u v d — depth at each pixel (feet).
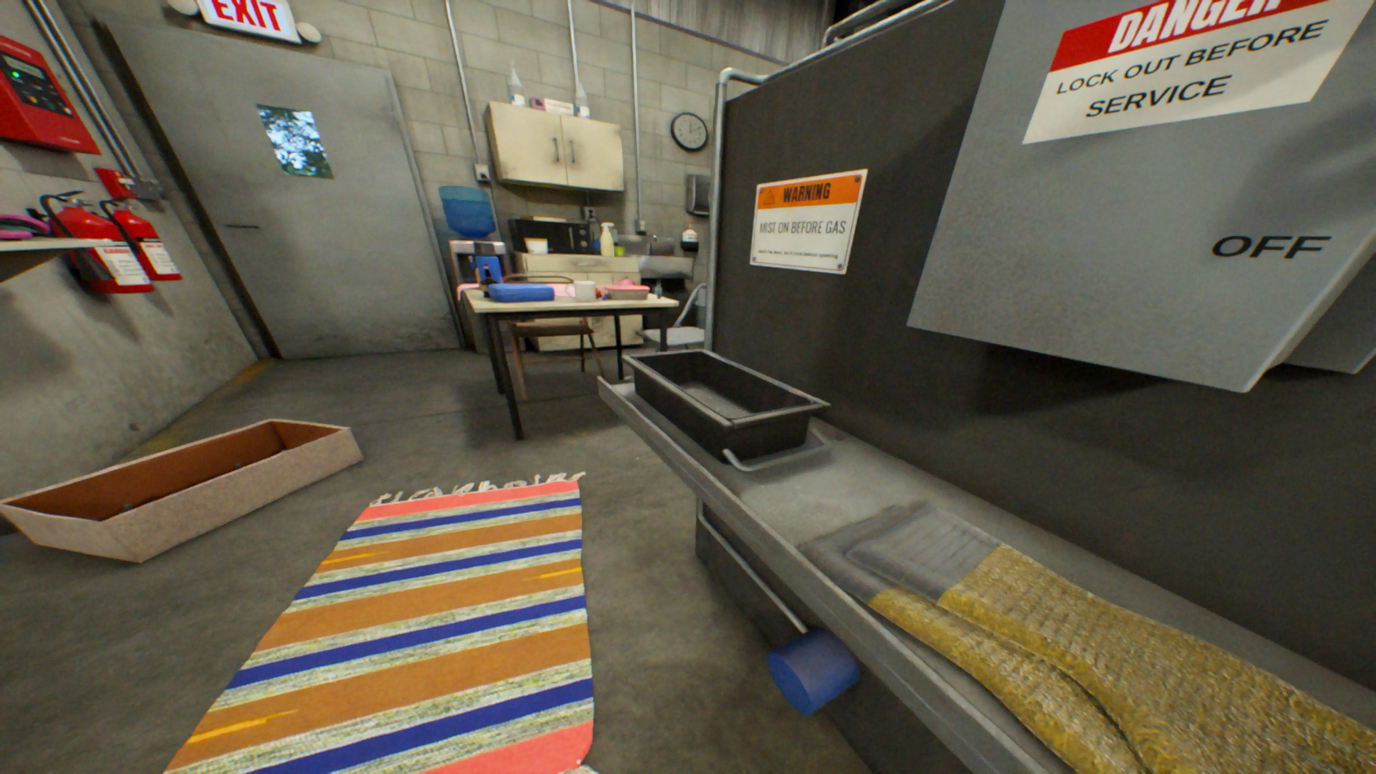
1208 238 0.598
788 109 1.699
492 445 5.588
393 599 3.171
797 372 2.031
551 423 6.337
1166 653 0.809
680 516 4.329
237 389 7.016
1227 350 0.607
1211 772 0.616
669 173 10.987
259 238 7.618
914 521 1.173
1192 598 1.000
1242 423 0.870
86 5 5.918
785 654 2.168
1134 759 0.652
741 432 1.447
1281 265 0.551
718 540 3.158
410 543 3.752
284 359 8.600
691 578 3.534
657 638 2.983
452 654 2.783
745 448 1.499
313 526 3.918
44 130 4.596
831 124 1.544
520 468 5.070
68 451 4.262
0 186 4.307
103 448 4.651
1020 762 0.609
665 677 2.718
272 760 2.188
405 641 2.857
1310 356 0.757
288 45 6.956
